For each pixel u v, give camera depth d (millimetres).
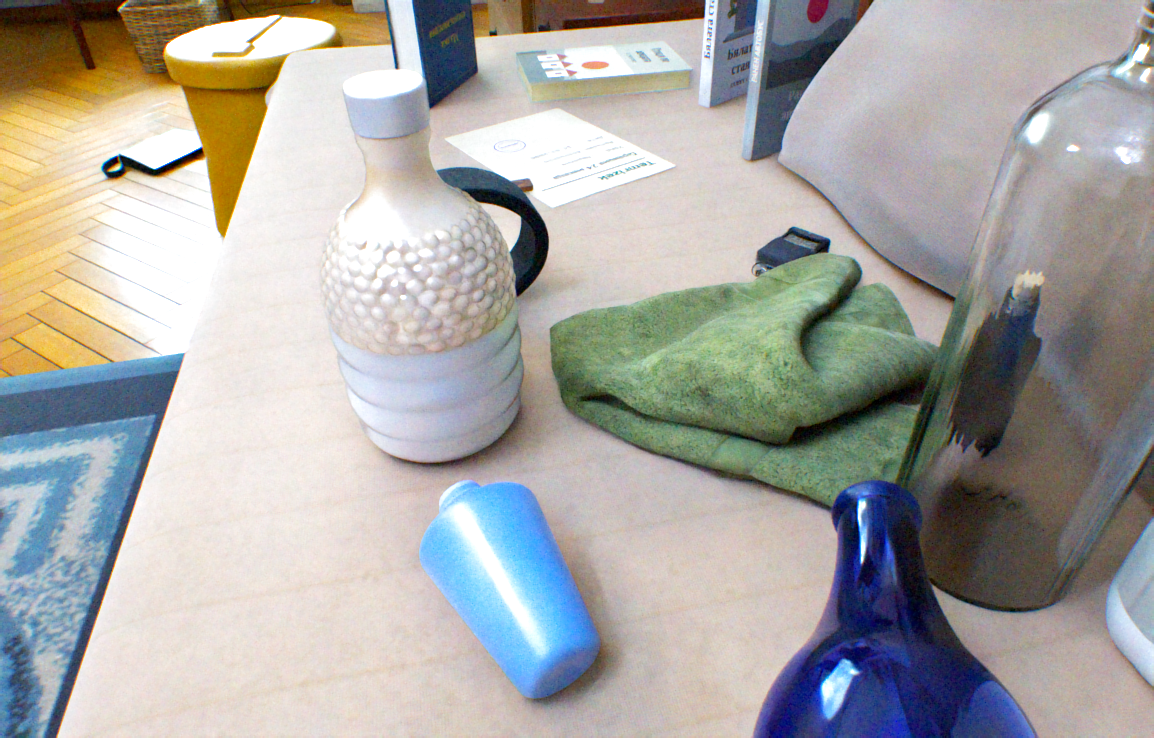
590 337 495
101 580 985
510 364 409
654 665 329
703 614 349
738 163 748
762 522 391
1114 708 310
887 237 555
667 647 336
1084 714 308
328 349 516
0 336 1445
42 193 1953
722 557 374
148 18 2637
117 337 1433
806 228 639
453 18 908
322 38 1575
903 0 562
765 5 666
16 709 850
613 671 328
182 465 436
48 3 3406
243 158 1589
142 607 361
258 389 484
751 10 848
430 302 356
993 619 343
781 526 388
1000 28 462
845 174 568
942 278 521
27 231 1787
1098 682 319
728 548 378
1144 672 314
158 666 334
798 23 694
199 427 460
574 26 1262
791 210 666
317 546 383
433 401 386
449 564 320
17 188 1982
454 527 323
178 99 2515
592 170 739
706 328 453
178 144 2129
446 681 325
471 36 961
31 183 2005
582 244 626
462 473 423
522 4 1689
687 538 383
